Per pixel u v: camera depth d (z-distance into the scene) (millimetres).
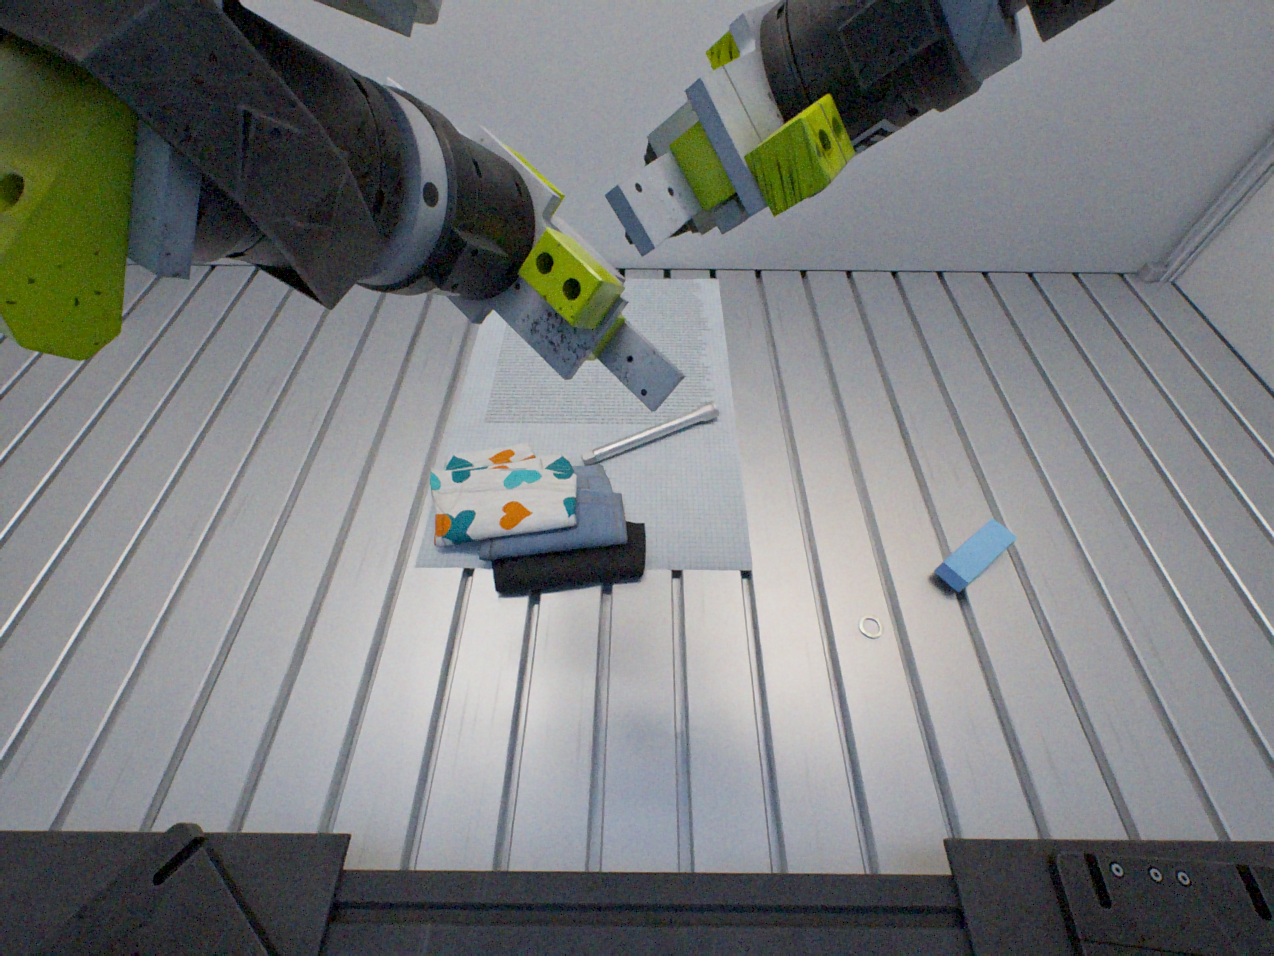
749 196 171
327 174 124
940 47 159
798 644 445
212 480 534
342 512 514
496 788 385
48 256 106
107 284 116
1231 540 502
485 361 632
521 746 411
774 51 182
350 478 536
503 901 317
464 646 442
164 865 313
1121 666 436
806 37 175
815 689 425
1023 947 302
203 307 685
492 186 190
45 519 508
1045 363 635
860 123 185
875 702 419
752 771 392
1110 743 404
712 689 424
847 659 438
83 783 394
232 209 119
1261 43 531
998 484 537
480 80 561
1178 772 393
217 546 493
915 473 559
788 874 326
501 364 629
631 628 452
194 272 726
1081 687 426
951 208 666
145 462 546
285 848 326
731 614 459
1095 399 603
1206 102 572
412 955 303
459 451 556
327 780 387
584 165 628
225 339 651
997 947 302
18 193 107
